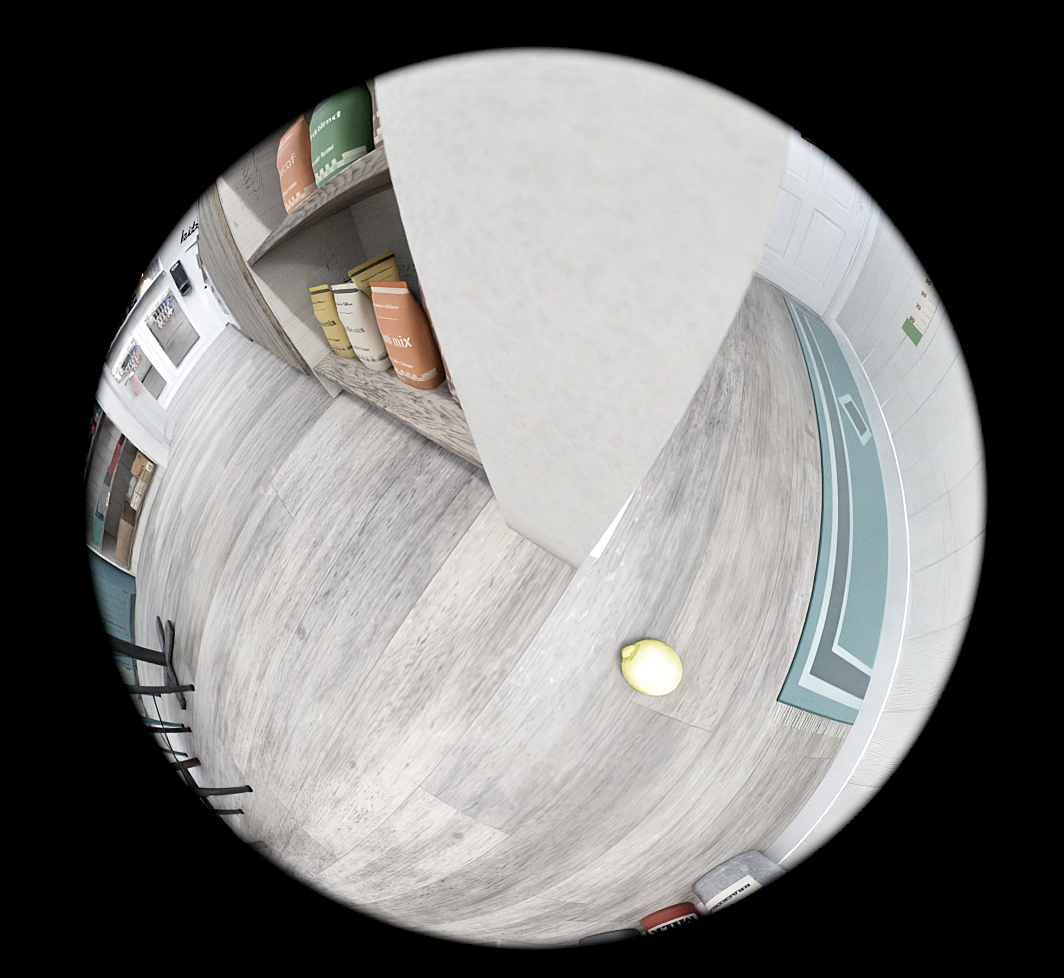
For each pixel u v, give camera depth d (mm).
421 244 79
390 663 360
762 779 209
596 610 393
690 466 485
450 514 461
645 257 53
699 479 474
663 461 491
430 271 92
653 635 372
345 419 566
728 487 466
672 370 80
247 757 188
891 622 239
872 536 382
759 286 994
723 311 53
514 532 446
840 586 351
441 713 330
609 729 315
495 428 190
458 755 299
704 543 425
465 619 392
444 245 77
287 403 624
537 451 184
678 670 292
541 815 245
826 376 645
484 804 256
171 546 426
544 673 357
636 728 311
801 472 475
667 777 262
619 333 81
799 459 490
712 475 477
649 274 57
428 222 67
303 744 265
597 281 68
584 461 161
